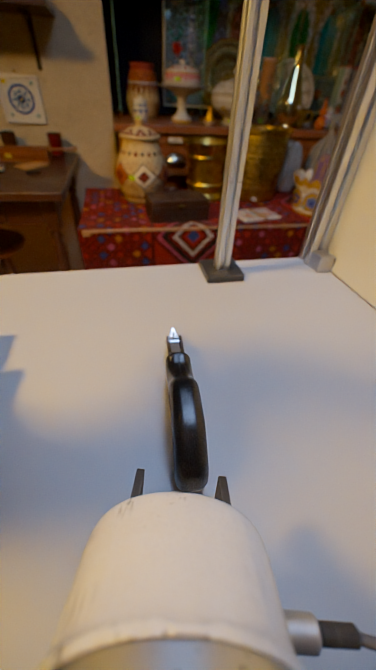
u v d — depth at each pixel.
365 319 0.392
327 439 0.252
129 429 0.250
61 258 1.107
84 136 1.423
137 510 0.111
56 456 0.229
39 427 0.248
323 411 0.275
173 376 0.249
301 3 1.466
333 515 0.207
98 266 0.996
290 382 0.300
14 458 0.226
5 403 0.264
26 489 0.210
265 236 1.047
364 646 0.098
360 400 0.287
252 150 1.084
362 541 0.196
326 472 0.230
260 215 1.068
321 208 0.466
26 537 0.188
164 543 0.097
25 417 0.254
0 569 0.175
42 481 0.215
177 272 0.465
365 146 0.400
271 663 0.065
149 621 0.067
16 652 0.150
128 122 1.234
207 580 0.088
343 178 0.429
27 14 1.103
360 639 0.097
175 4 1.382
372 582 0.179
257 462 0.234
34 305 0.379
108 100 1.354
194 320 0.372
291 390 0.292
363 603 0.172
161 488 0.215
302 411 0.273
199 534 0.101
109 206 1.083
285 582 0.177
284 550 0.190
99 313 0.373
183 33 1.451
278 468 0.231
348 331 0.370
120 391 0.281
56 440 0.239
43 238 1.693
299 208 1.113
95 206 1.076
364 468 0.234
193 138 1.168
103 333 0.344
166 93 1.588
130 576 0.088
